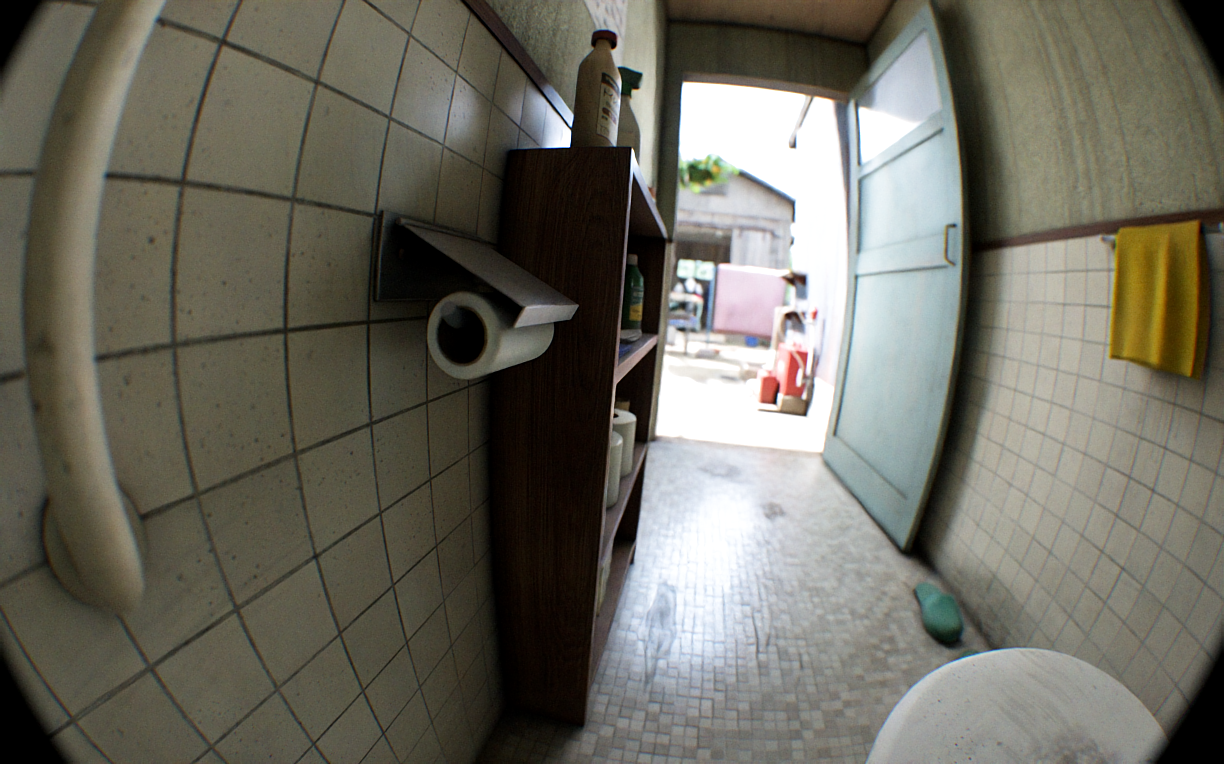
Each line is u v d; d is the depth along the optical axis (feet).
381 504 0.960
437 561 1.237
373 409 0.922
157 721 0.190
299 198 0.613
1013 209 2.374
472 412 1.438
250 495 0.557
